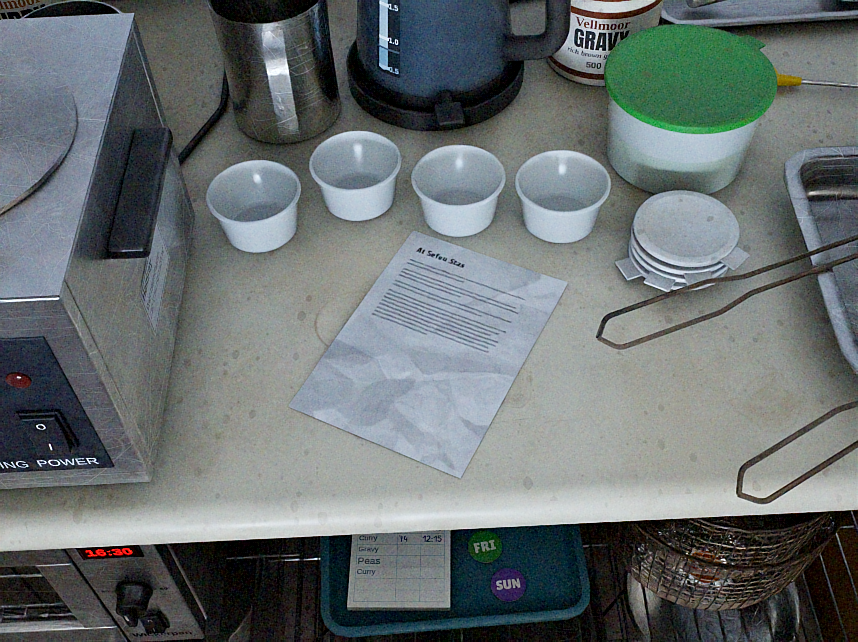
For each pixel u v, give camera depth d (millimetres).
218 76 1030
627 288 827
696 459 720
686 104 835
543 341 794
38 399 614
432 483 715
